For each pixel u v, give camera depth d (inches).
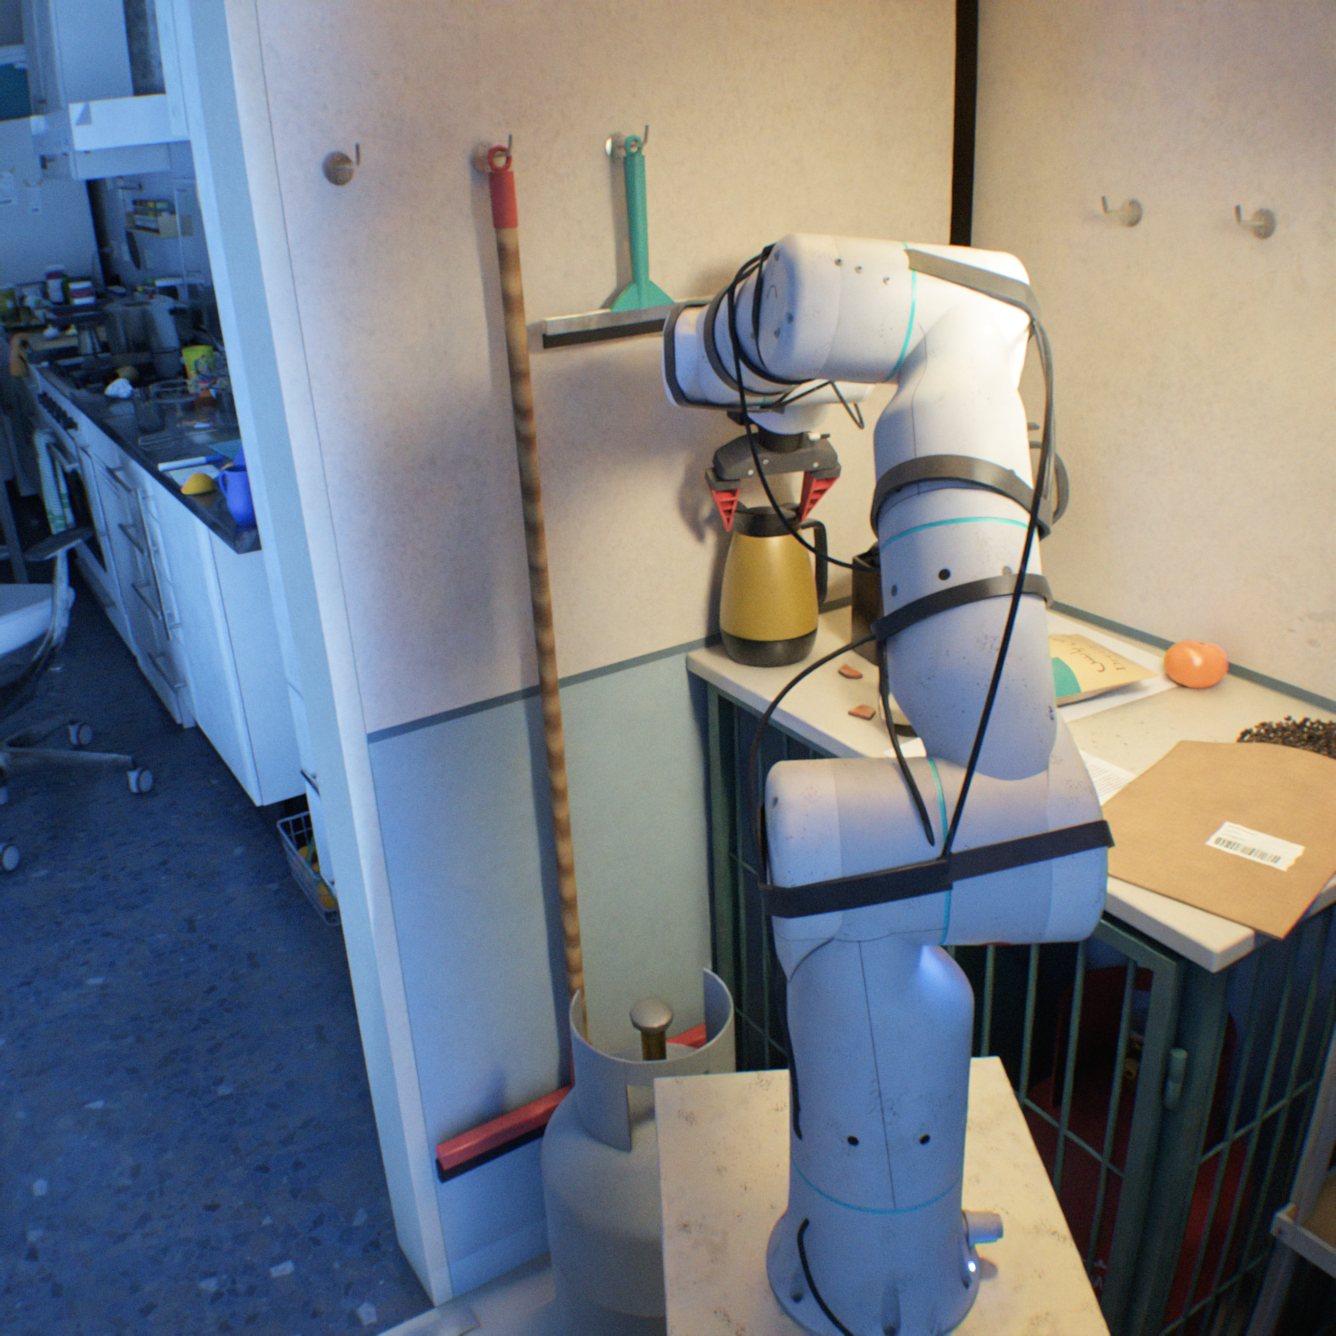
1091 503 65.58
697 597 66.01
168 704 144.55
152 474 111.52
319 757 62.41
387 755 59.38
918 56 62.60
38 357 174.78
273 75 47.70
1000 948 68.69
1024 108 62.86
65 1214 79.26
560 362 57.68
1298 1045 50.02
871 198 63.82
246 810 126.57
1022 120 63.16
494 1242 73.04
